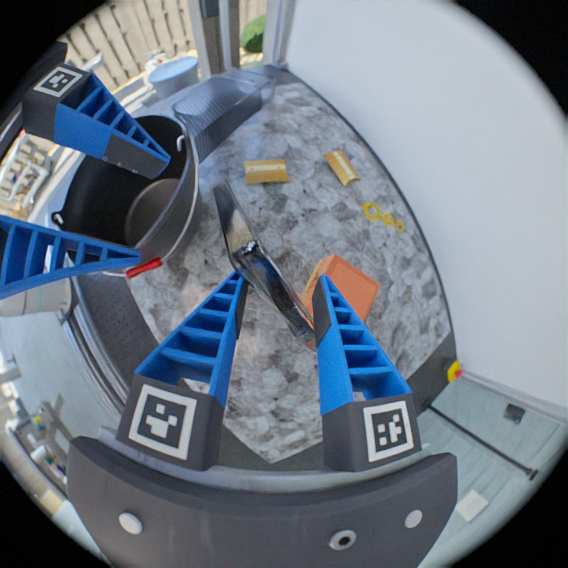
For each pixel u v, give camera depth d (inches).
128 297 16.26
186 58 23.45
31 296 7.09
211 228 17.35
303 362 18.49
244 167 17.65
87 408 42.11
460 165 10.20
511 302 9.93
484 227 11.09
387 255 19.61
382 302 19.54
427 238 20.29
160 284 16.74
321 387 2.69
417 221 20.34
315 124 18.60
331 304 3.06
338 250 18.85
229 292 3.28
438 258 19.95
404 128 13.21
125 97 42.13
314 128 18.58
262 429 18.00
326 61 12.57
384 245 19.56
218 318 2.57
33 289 7.44
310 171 18.49
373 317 19.41
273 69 17.88
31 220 35.17
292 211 18.27
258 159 17.82
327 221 18.71
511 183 5.77
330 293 3.30
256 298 17.91
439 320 20.94
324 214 18.67
